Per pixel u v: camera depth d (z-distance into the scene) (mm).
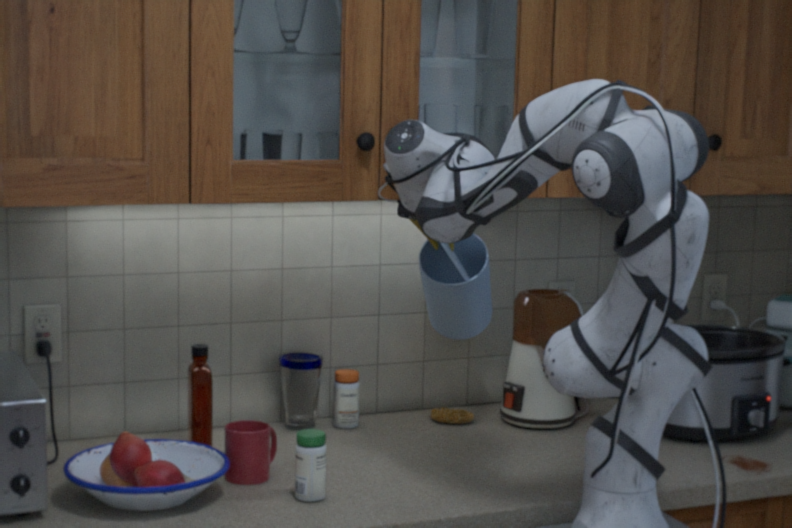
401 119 2287
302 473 2134
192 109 2137
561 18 2381
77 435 2468
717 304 2980
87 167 2084
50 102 2047
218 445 2453
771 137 2613
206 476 2193
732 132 2578
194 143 2147
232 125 2172
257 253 2554
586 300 2873
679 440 2565
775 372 2571
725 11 2521
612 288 1816
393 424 2630
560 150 1829
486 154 2056
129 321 2474
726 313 3032
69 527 1999
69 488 2183
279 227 2563
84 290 2430
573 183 2446
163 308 2496
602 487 1893
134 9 2081
